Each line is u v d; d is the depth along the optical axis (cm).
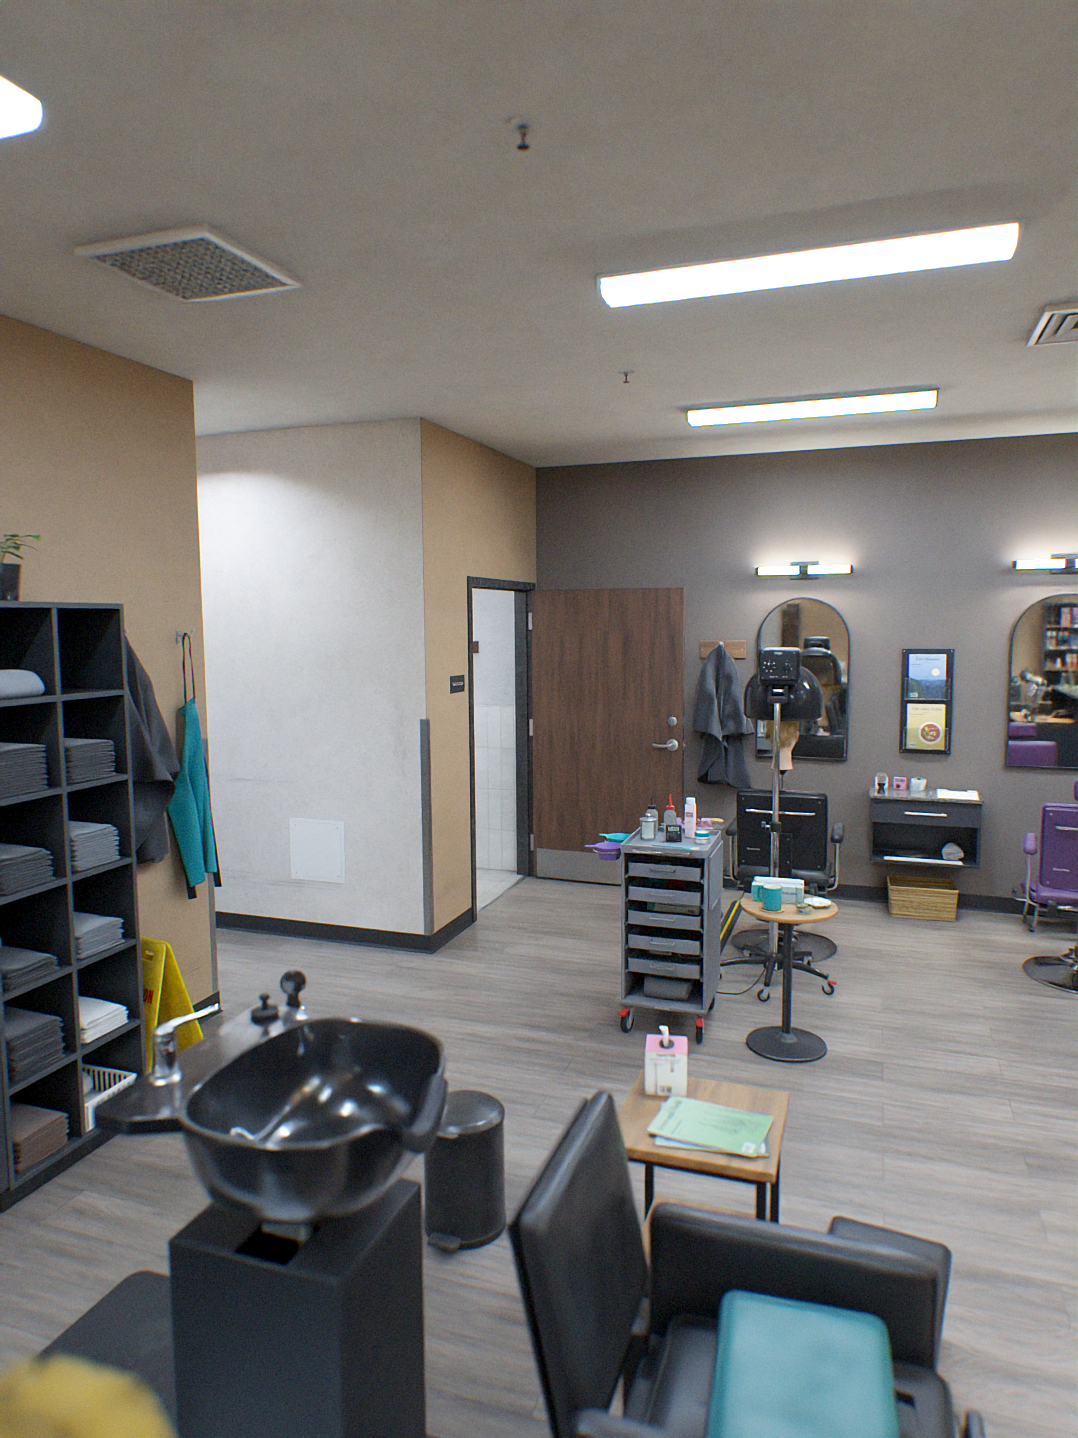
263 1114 203.0
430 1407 224.0
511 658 691.7
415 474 507.7
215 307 327.1
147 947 370.0
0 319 332.2
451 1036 424.7
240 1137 195.4
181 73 188.1
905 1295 180.5
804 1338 172.1
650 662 638.8
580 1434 143.9
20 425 341.0
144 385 397.6
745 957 484.7
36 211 250.2
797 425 533.5
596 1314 163.1
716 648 632.1
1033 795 584.7
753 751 639.5
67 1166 323.5
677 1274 195.7
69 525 362.8
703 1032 416.2
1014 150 221.8
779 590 623.9
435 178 233.4
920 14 171.6
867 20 173.2
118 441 384.9
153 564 405.2
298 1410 179.2
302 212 252.1
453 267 292.0
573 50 181.6
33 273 294.2
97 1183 315.0
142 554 399.0
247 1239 187.3
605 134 213.0
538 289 311.9
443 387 440.8
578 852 670.8
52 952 321.0
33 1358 70.3
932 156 224.4
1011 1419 219.3
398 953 532.0
